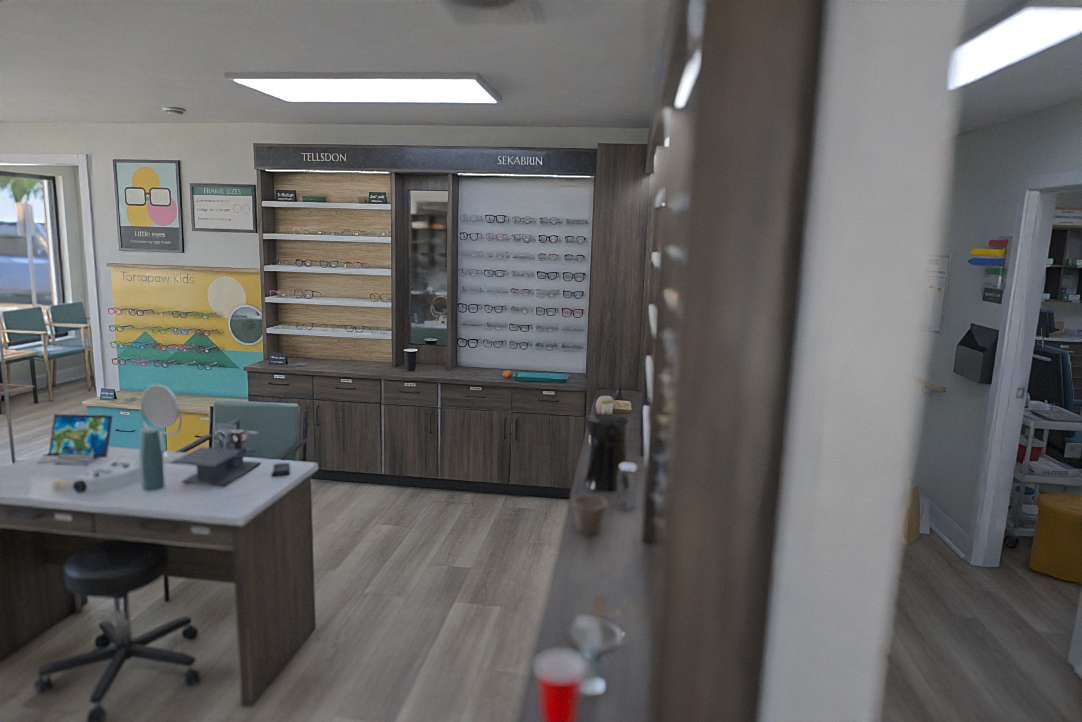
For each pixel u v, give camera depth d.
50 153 5.139
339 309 5.040
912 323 0.970
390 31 2.501
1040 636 3.199
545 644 1.653
